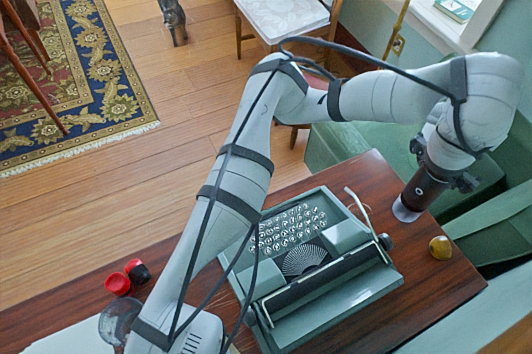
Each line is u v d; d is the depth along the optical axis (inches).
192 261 13.80
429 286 31.25
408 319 29.60
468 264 32.60
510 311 17.37
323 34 77.45
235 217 18.37
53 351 26.59
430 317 29.80
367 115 18.72
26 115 77.29
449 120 15.20
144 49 92.00
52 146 73.20
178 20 88.22
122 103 80.89
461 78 14.95
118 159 72.80
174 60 90.38
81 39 92.21
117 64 87.84
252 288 17.21
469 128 14.56
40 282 58.56
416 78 14.64
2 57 86.75
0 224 63.63
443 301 30.60
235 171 19.08
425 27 68.01
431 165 22.56
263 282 26.55
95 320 27.99
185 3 104.32
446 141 17.23
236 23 82.81
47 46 89.93
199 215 18.31
